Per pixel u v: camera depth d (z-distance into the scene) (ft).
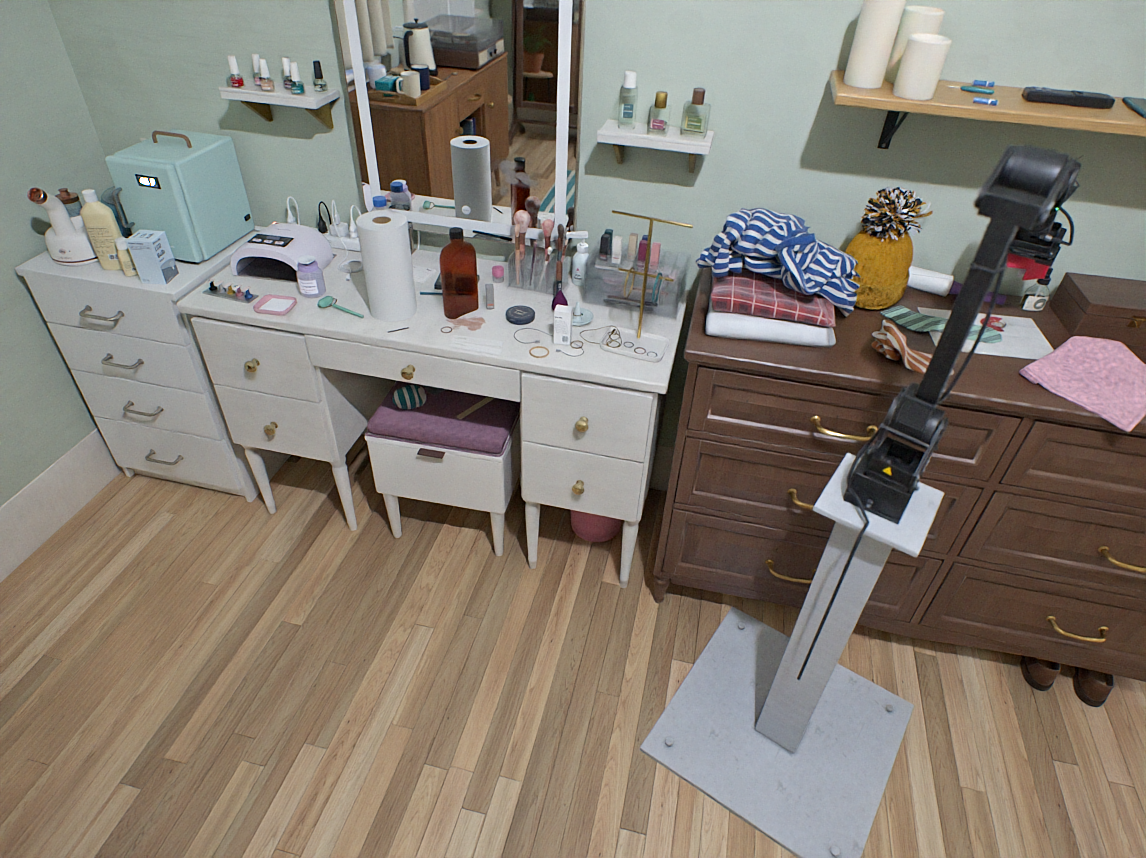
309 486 7.586
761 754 5.482
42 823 4.932
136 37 6.021
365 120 5.784
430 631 6.262
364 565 6.794
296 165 6.415
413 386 6.265
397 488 6.531
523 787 5.256
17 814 4.970
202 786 5.169
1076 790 5.409
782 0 4.824
